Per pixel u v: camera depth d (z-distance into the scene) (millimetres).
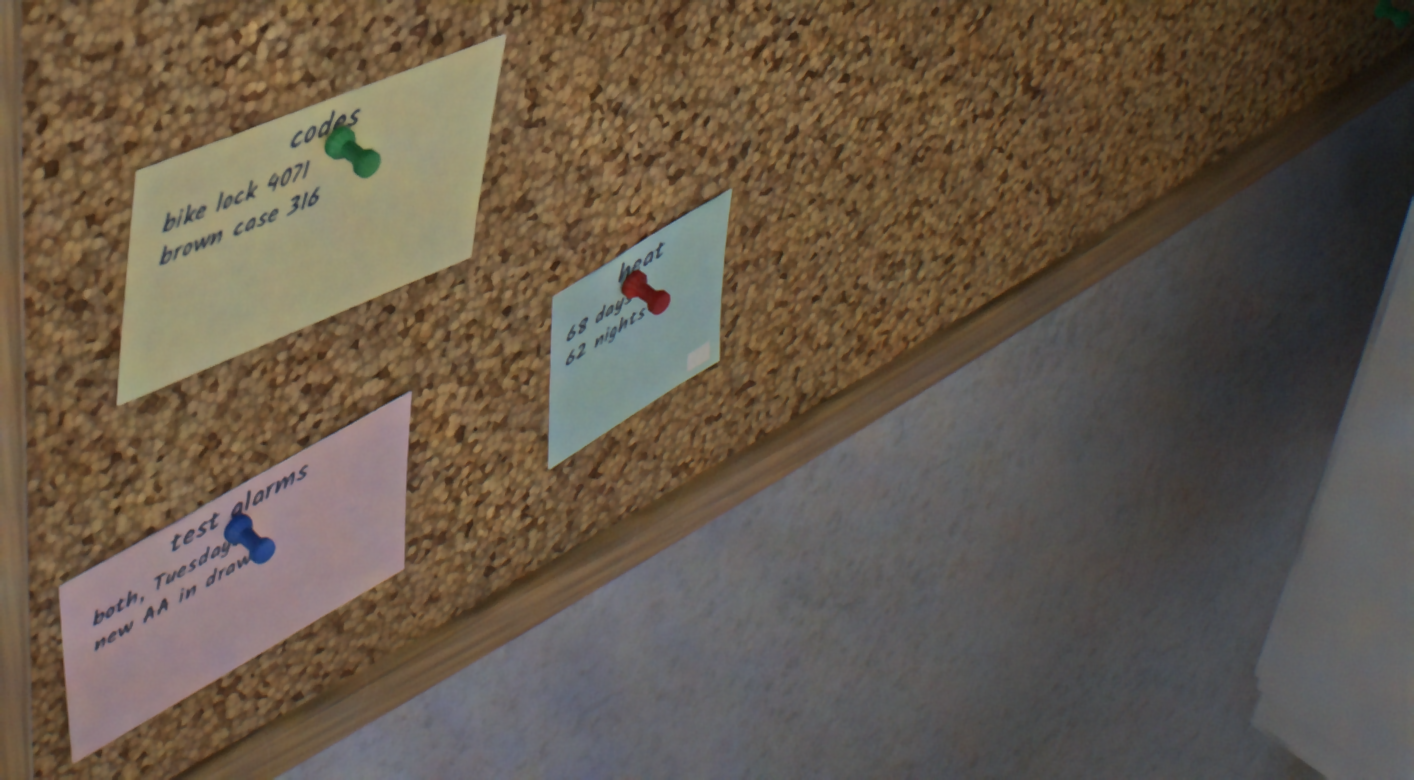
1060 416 1256
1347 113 1263
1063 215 1133
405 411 895
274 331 834
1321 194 1340
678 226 948
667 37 896
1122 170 1150
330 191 822
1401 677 1247
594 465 986
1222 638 1543
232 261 808
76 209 757
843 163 1001
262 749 923
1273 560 1538
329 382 865
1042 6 1044
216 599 878
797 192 990
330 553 906
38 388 780
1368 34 1256
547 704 1074
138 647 863
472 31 831
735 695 1174
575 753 1107
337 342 858
